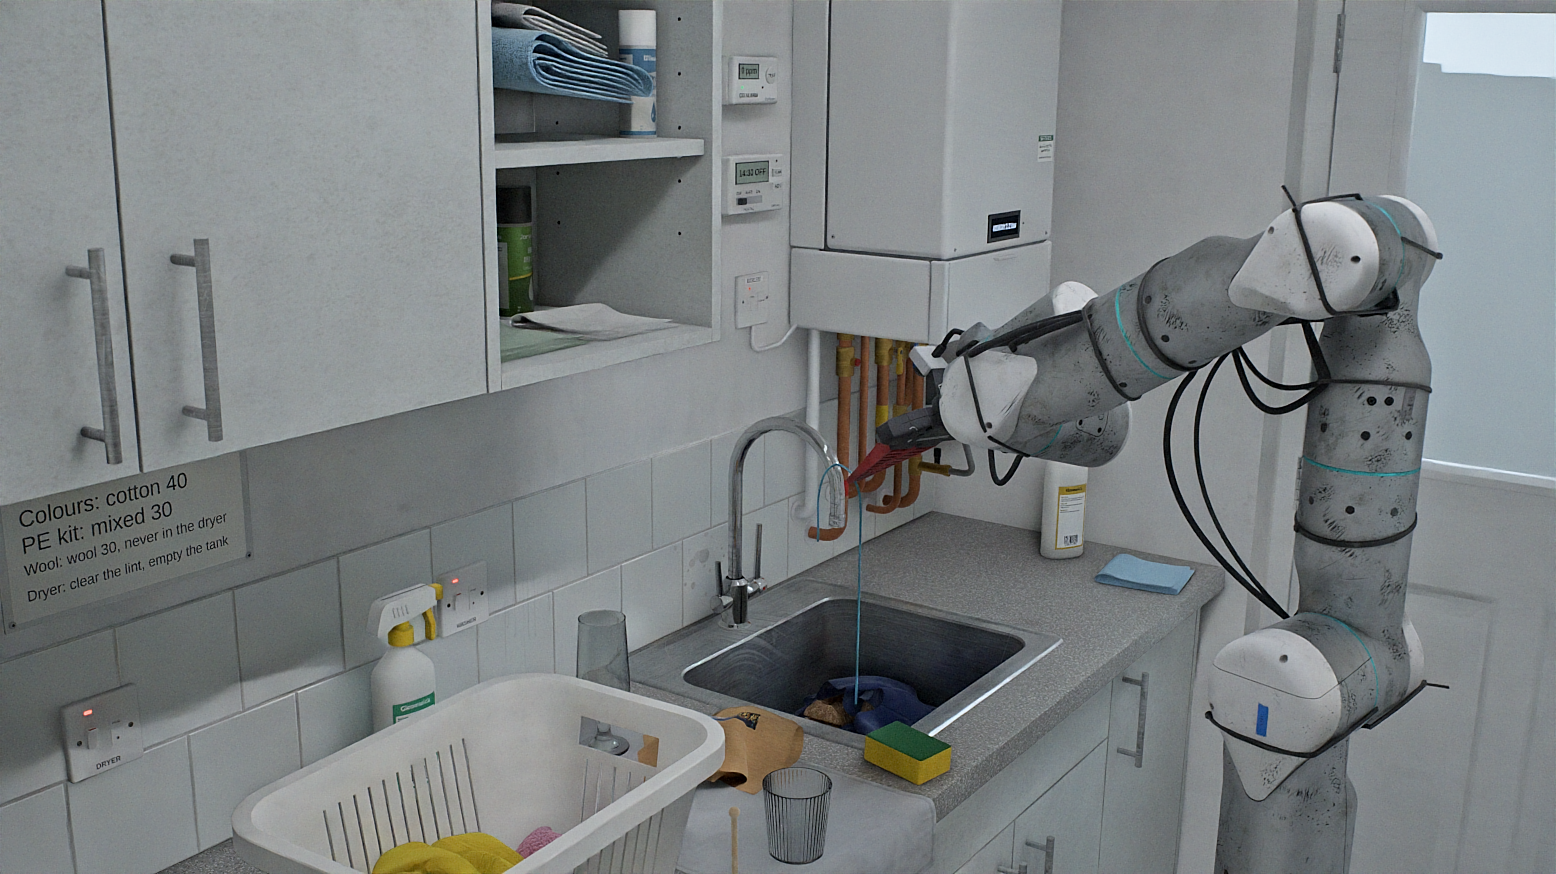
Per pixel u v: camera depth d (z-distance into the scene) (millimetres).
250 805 1415
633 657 2303
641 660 2296
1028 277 2637
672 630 2414
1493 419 2572
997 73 2432
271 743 1780
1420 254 1329
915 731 1974
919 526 2993
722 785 1902
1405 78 2535
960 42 2316
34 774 1529
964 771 1950
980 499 3055
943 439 1841
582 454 2185
